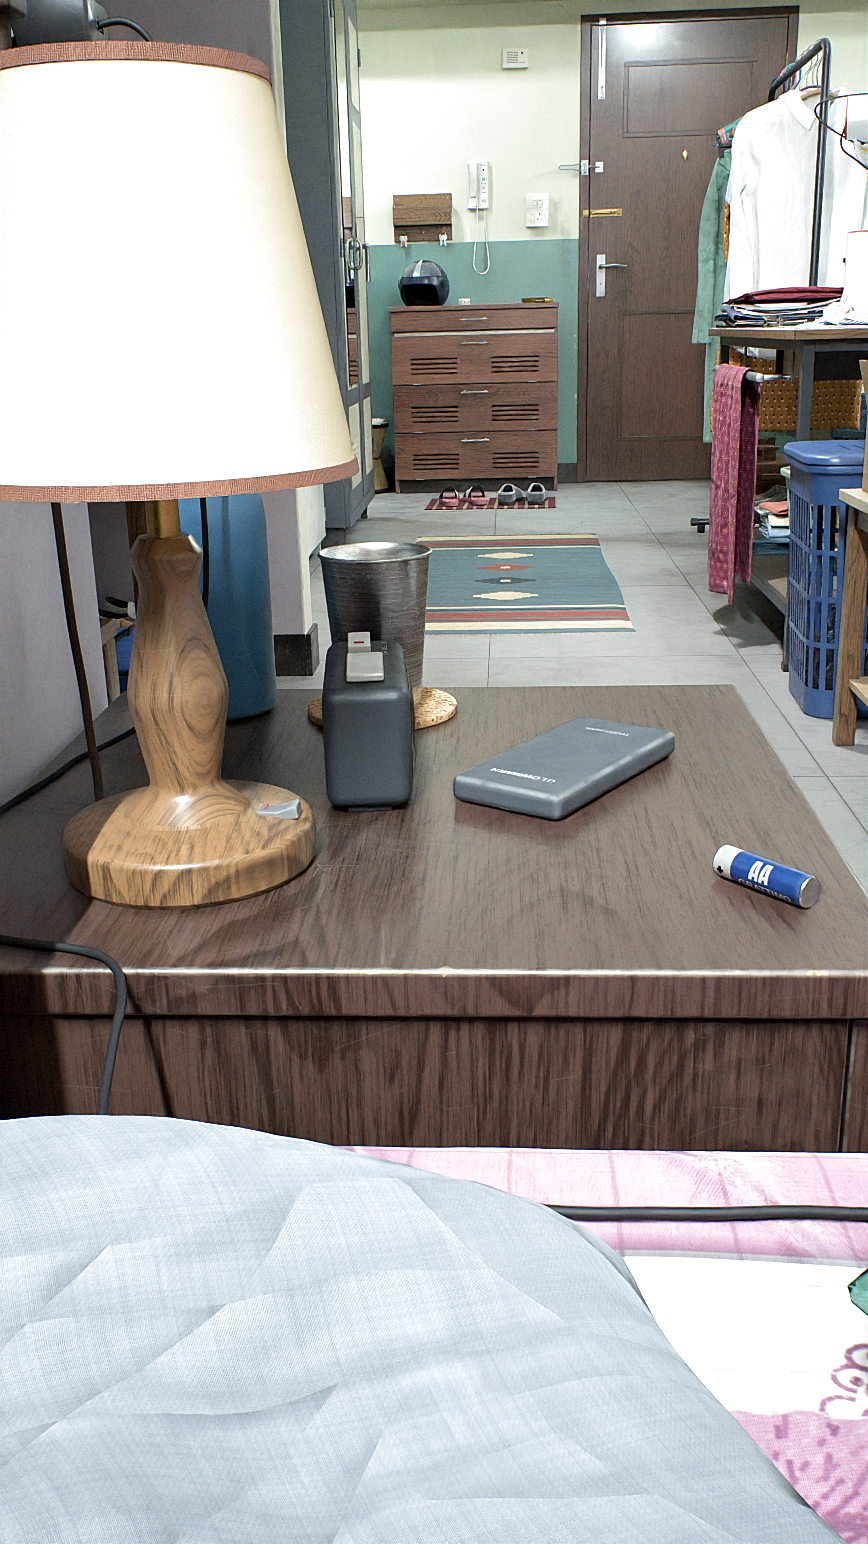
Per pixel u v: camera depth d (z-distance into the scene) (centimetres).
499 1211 34.1
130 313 49.6
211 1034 55.1
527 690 92.9
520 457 664.5
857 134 263.7
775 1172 43.3
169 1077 55.8
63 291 49.6
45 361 50.1
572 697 90.9
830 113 385.5
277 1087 55.7
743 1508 28.2
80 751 82.1
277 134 53.6
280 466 52.6
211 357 50.6
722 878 60.8
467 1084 55.1
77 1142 31.0
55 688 86.2
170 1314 27.8
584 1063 54.4
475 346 617.8
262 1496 25.4
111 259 49.3
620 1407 30.1
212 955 54.6
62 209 49.2
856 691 238.0
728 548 323.8
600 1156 44.7
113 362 49.8
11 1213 28.4
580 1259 34.0
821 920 56.3
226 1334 28.1
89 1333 26.8
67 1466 23.7
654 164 620.7
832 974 51.9
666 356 647.1
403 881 61.4
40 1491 22.9
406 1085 55.3
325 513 473.9
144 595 59.5
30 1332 26.5
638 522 530.8
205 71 49.8
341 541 483.8
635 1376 31.2
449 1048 54.6
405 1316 30.1
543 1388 29.9
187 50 49.2
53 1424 24.7
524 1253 33.0
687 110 612.8
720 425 321.7
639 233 630.5
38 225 49.5
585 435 661.2
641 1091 54.7
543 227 632.3
